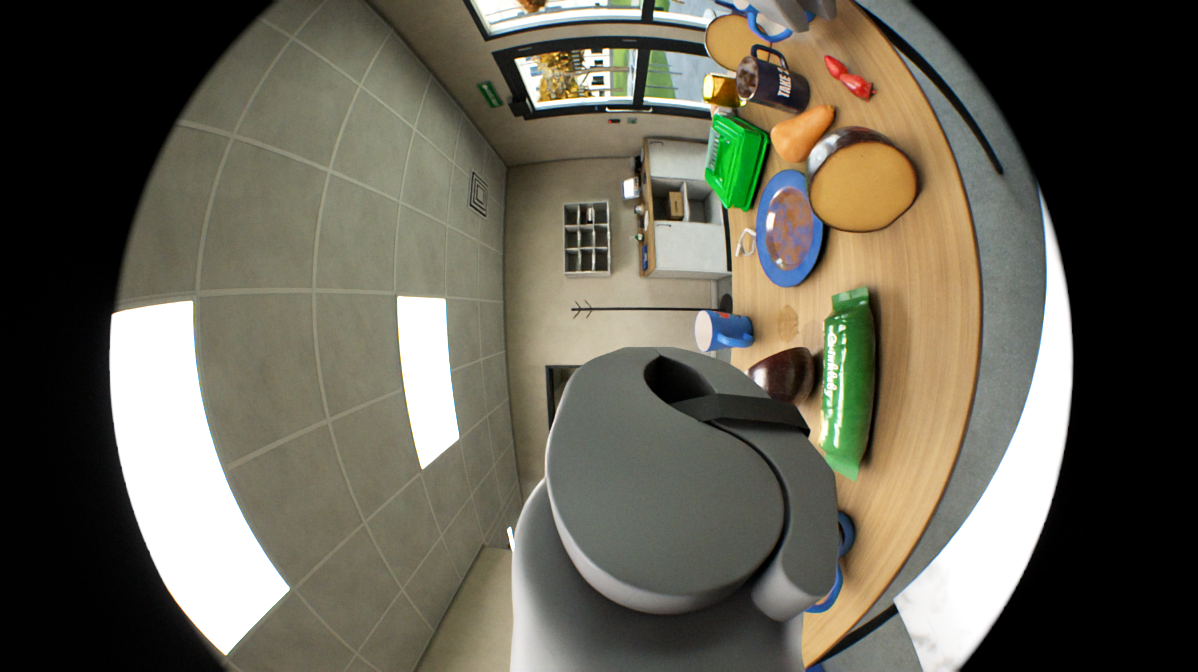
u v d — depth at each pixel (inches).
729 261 99.70
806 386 11.73
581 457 2.10
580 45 43.06
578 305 116.11
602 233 119.51
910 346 5.90
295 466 25.40
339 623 20.26
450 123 61.60
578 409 2.74
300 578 17.76
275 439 22.31
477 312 100.56
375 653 23.54
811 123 7.45
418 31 24.64
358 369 43.65
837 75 4.19
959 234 2.50
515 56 45.11
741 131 13.29
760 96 8.63
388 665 24.36
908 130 2.77
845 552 7.16
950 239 3.00
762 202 15.52
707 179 21.67
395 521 48.26
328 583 23.22
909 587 2.76
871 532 6.37
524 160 111.62
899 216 5.24
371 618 28.77
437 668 34.35
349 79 19.82
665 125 83.28
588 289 124.48
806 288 13.18
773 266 15.79
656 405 2.75
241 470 14.35
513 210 120.24
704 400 2.76
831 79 5.09
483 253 102.43
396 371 56.09
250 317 18.30
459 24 27.39
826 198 6.75
